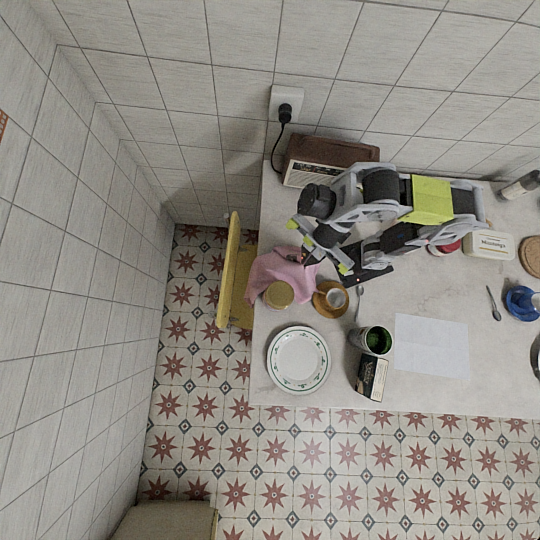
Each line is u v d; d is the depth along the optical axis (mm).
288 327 772
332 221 444
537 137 766
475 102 664
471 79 606
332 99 677
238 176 1058
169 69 625
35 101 540
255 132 810
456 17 492
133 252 1046
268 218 844
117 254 918
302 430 1404
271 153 825
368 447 1408
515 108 675
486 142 794
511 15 482
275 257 735
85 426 802
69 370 705
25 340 556
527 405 770
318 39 540
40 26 542
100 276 820
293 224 550
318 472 1366
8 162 490
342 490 1356
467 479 1408
